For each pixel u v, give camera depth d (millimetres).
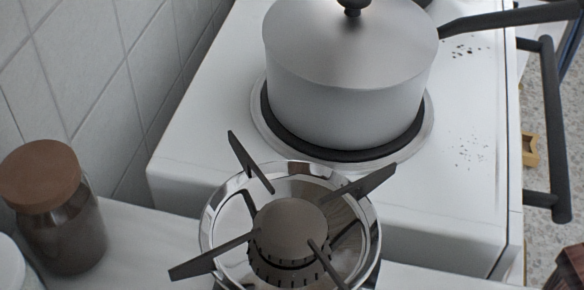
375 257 343
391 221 548
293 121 585
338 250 358
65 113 607
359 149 586
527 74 2050
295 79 539
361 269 345
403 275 524
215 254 328
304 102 553
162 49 836
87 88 643
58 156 463
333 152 588
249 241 363
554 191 594
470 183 578
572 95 1981
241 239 332
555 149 630
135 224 558
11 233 543
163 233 552
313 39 540
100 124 692
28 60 521
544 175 1733
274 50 548
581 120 1897
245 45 719
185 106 646
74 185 452
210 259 329
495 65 703
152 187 603
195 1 929
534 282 1483
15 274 389
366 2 535
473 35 742
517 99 668
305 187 389
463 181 580
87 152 673
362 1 533
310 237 345
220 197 376
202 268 331
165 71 865
